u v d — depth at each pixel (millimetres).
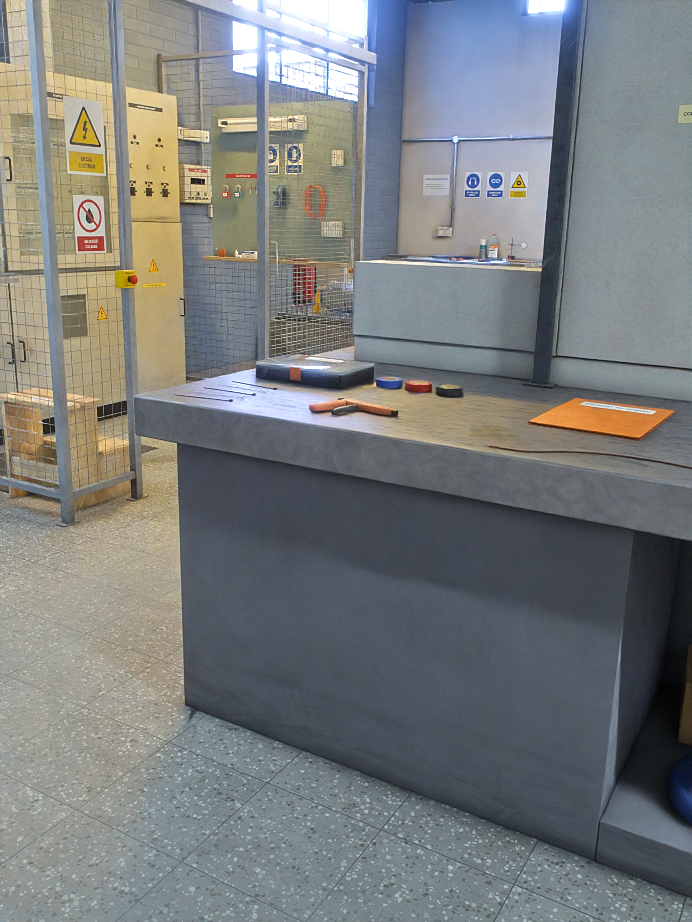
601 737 1710
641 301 2138
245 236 5722
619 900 1679
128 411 3858
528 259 8480
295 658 2072
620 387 2217
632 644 1768
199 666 2246
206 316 6640
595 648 1674
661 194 2061
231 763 2069
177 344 5897
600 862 1773
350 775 2036
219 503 2085
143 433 2065
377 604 1914
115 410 5540
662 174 2050
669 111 2013
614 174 2104
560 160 2139
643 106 2038
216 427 1946
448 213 8792
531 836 1844
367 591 1920
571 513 1565
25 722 2215
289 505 1978
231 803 1929
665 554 1971
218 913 1624
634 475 1496
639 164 2071
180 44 5950
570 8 2051
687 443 1725
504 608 1756
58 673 2454
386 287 2529
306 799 1948
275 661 2107
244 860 1759
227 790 1972
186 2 3675
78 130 3335
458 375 2423
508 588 1741
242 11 3965
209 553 2139
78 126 3332
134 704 2308
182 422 1994
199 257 6464
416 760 1955
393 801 1948
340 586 1955
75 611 2837
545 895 1687
